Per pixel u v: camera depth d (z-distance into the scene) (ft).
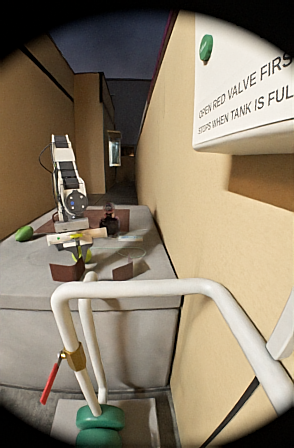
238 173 0.794
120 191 21.555
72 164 1.947
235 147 0.486
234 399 0.740
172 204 2.207
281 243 0.550
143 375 2.119
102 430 1.284
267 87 0.265
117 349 1.879
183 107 1.582
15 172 8.178
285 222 0.531
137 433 1.557
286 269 0.525
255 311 0.673
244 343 0.573
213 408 0.948
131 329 1.776
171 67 1.932
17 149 8.172
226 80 0.398
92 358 1.555
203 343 1.207
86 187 19.575
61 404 1.792
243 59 0.314
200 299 1.298
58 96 12.491
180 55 1.525
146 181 6.093
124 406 1.848
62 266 1.685
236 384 0.746
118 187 25.579
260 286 0.653
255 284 0.684
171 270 2.021
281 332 0.452
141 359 1.981
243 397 0.599
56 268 1.704
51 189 12.584
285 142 0.313
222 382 0.884
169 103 2.167
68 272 1.701
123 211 4.475
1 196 7.212
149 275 1.922
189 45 1.246
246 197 0.743
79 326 1.709
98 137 17.859
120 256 2.315
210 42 0.427
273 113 0.264
